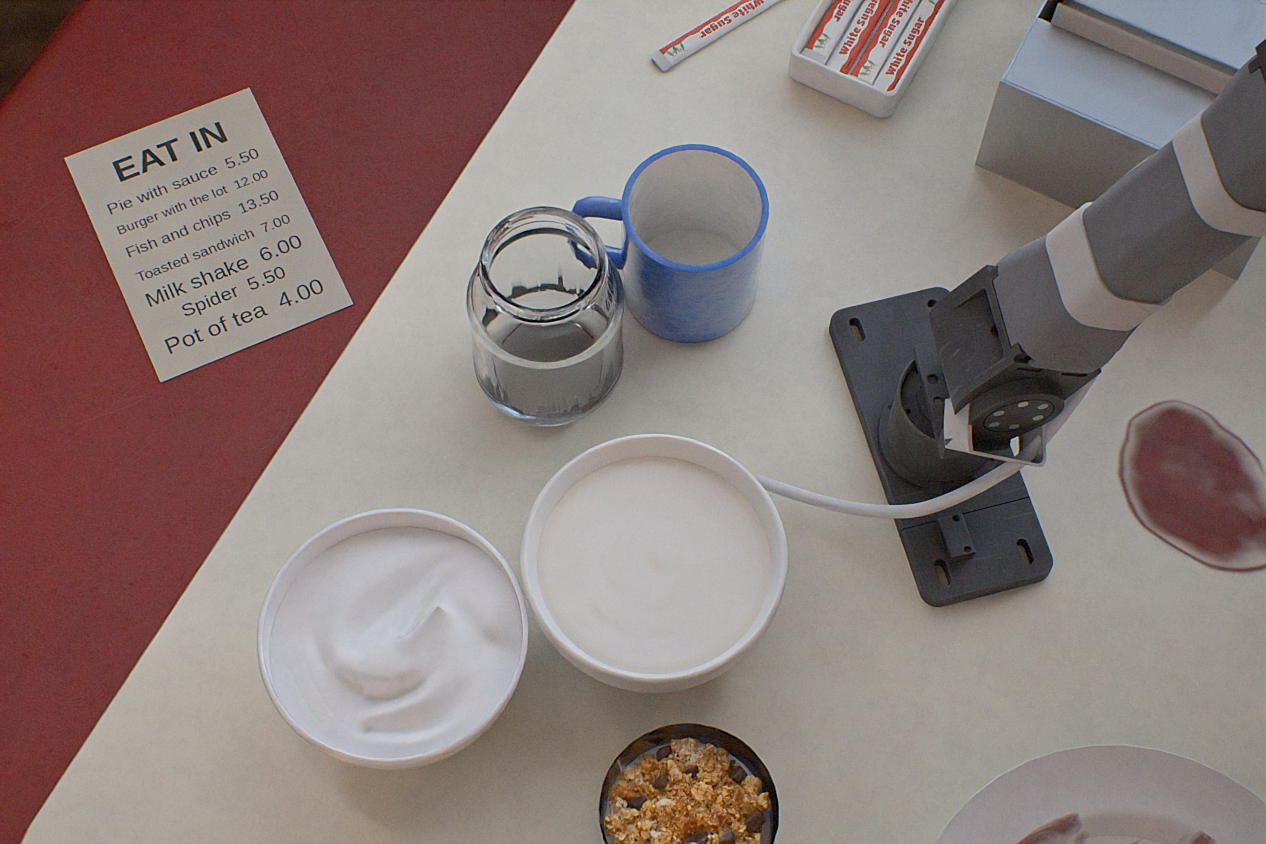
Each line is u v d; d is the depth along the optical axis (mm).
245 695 1138
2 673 1428
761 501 1119
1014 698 1143
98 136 1610
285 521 1181
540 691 1141
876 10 1323
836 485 1195
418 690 1079
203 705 1135
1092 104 1199
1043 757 1110
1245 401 1220
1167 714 1140
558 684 1143
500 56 1646
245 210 1582
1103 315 1022
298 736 1129
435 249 1257
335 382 1218
